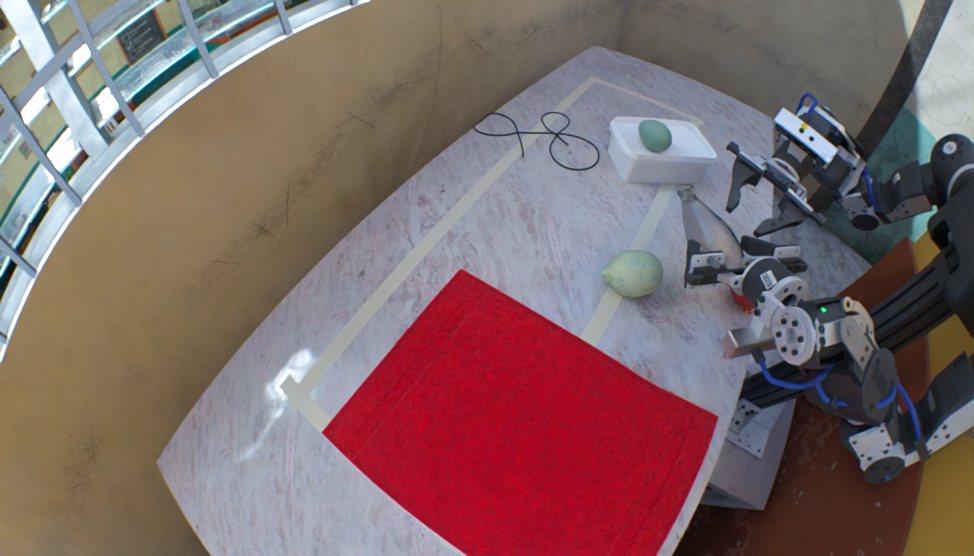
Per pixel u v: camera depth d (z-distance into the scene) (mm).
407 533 340
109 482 323
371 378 445
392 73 624
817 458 483
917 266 377
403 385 440
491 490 368
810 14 833
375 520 347
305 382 443
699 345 462
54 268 197
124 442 374
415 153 836
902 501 181
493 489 368
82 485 242
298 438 399
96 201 246
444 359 460
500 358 460
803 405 644
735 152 382
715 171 677
